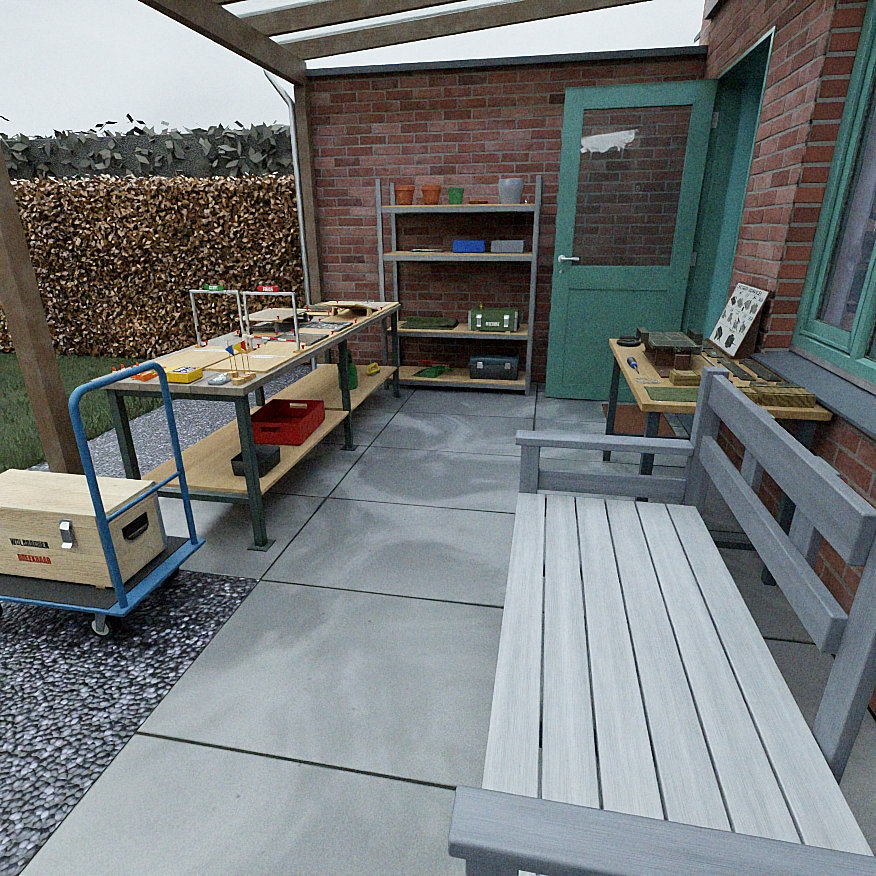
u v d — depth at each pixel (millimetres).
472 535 2458
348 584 2128
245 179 5057
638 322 4052
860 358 1952
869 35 2002
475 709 1576
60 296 5837
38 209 5476
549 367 4305
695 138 3572
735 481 1355
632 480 1762
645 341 2459
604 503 1802
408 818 1287
